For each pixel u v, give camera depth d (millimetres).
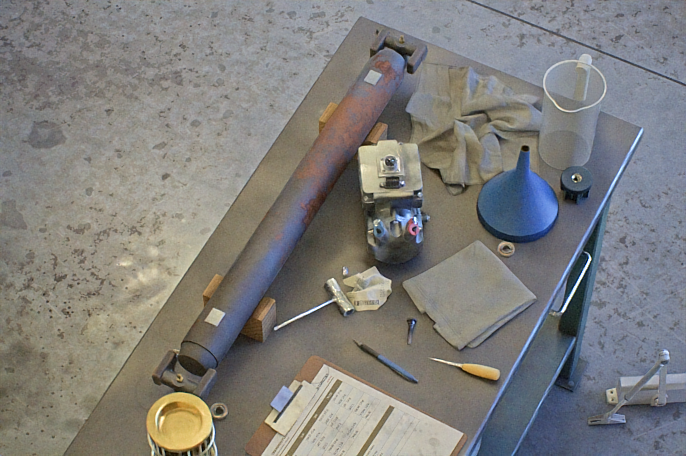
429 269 3503
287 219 3430
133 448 3298
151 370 3388
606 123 3705
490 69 3782
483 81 3758
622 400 4269
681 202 4698
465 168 3614
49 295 4544
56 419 4350
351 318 3451
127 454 3291
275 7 5062
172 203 4698
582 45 4987
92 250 4618
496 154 3639
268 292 3483
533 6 5065
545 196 3528
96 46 4987
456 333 3424
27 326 4494
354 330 3436
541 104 3731
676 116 4853
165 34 5009
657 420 4347
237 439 3309
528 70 4938
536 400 4151
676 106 4872
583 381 4407
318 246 3540
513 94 3744
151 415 3151
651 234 4644
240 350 3412
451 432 3311
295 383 3365
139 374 3383
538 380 4180
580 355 4448
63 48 4983
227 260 3523
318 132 3692
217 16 5044
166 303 3469
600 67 4945
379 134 3595
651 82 4917
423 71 3777
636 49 4981
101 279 4570
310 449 3292
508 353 3408
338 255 3529
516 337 3427
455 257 3512
